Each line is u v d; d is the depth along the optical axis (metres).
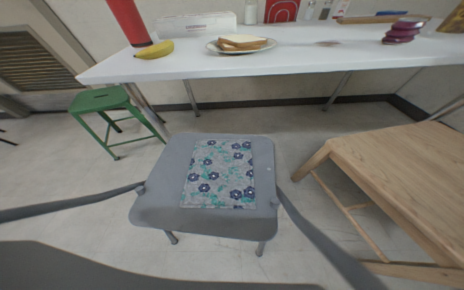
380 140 0.504
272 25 0.721
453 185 0.383
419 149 0.469
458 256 0.288
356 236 0.655
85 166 1.020
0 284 0.110
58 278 0.135
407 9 0.806
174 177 0.446
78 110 0.731
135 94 0.472
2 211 0.188
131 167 0.992
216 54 0.438
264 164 0.461
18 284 0.115
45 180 0.957
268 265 0.603
